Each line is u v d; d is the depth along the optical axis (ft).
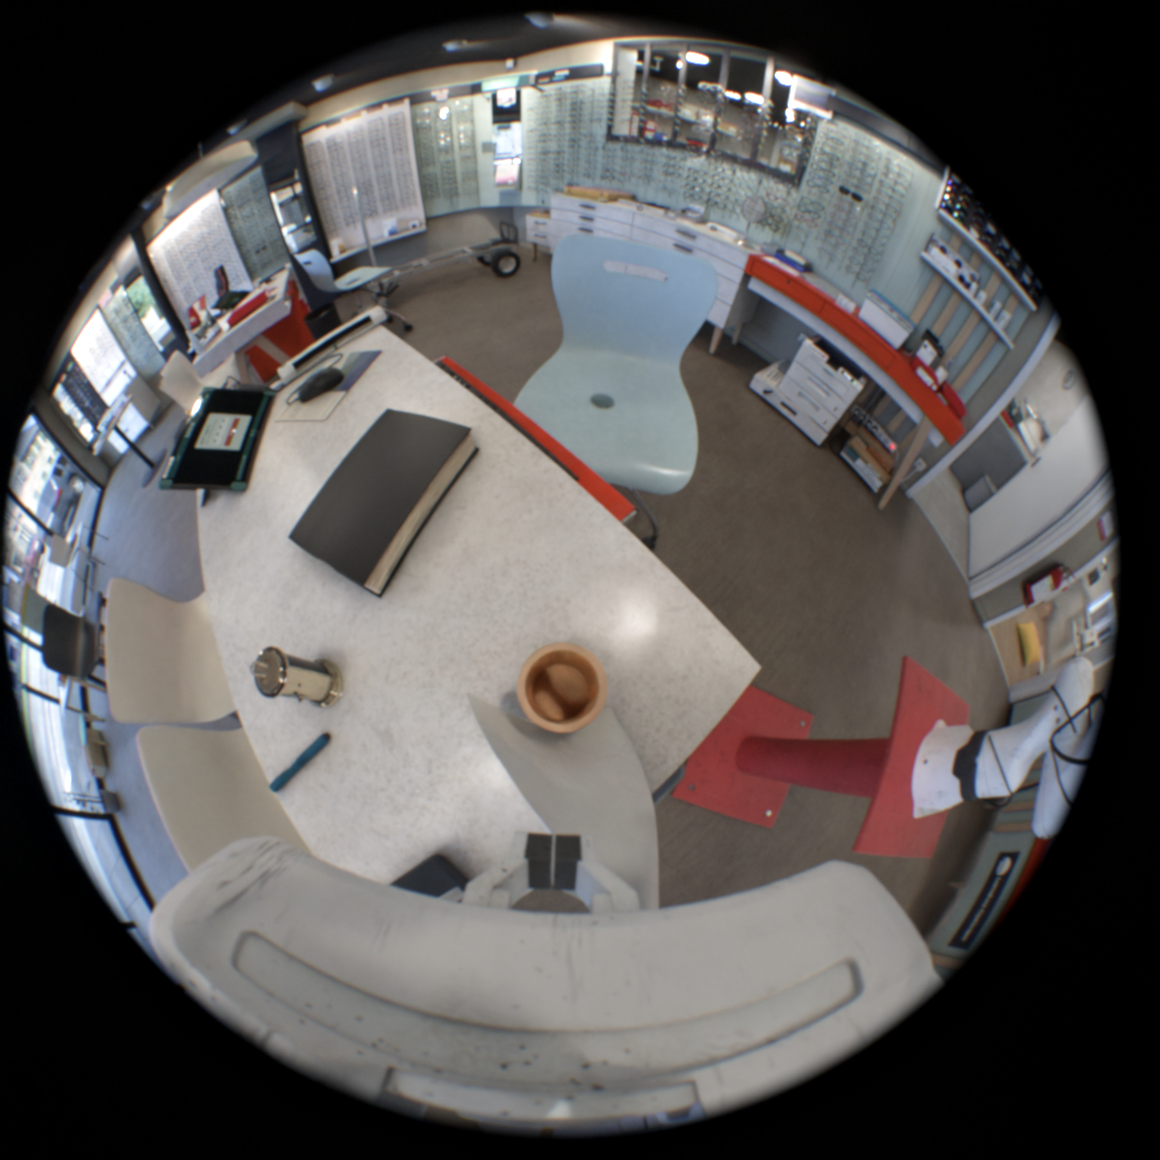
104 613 3.162
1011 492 2.965
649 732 1.086
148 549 3.918
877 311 2.579
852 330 3.094
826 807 2.835
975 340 1.522
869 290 2.709
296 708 1.051
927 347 2.402
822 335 3.685
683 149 2.850
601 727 1.028
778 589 3.937
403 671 1.140
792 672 3.533
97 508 4.370
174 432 5.457
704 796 2.991
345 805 0.929
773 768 2.439
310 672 0.943
